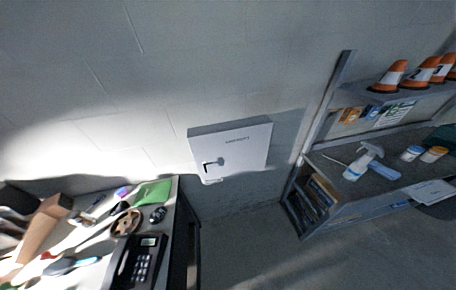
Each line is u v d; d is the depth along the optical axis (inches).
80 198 31.53
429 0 21.21
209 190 43.44
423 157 32.50
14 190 26.68
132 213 27.47
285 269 43.43
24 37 15.06
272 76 23.78
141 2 15.19
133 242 21.05
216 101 24.57
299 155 41.29
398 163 32.70
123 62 18.26
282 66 23.03
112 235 23.45
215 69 21.17
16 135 21.30
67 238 24.66
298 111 30.10
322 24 20.27
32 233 23.30
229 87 23.44
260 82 24.02
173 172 34.39
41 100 19.06
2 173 24.88
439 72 21.87
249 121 26.99
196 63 20.11
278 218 55.93
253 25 18.62
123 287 18.04
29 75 17.14
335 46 22.75
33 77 17.34
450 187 40.52
